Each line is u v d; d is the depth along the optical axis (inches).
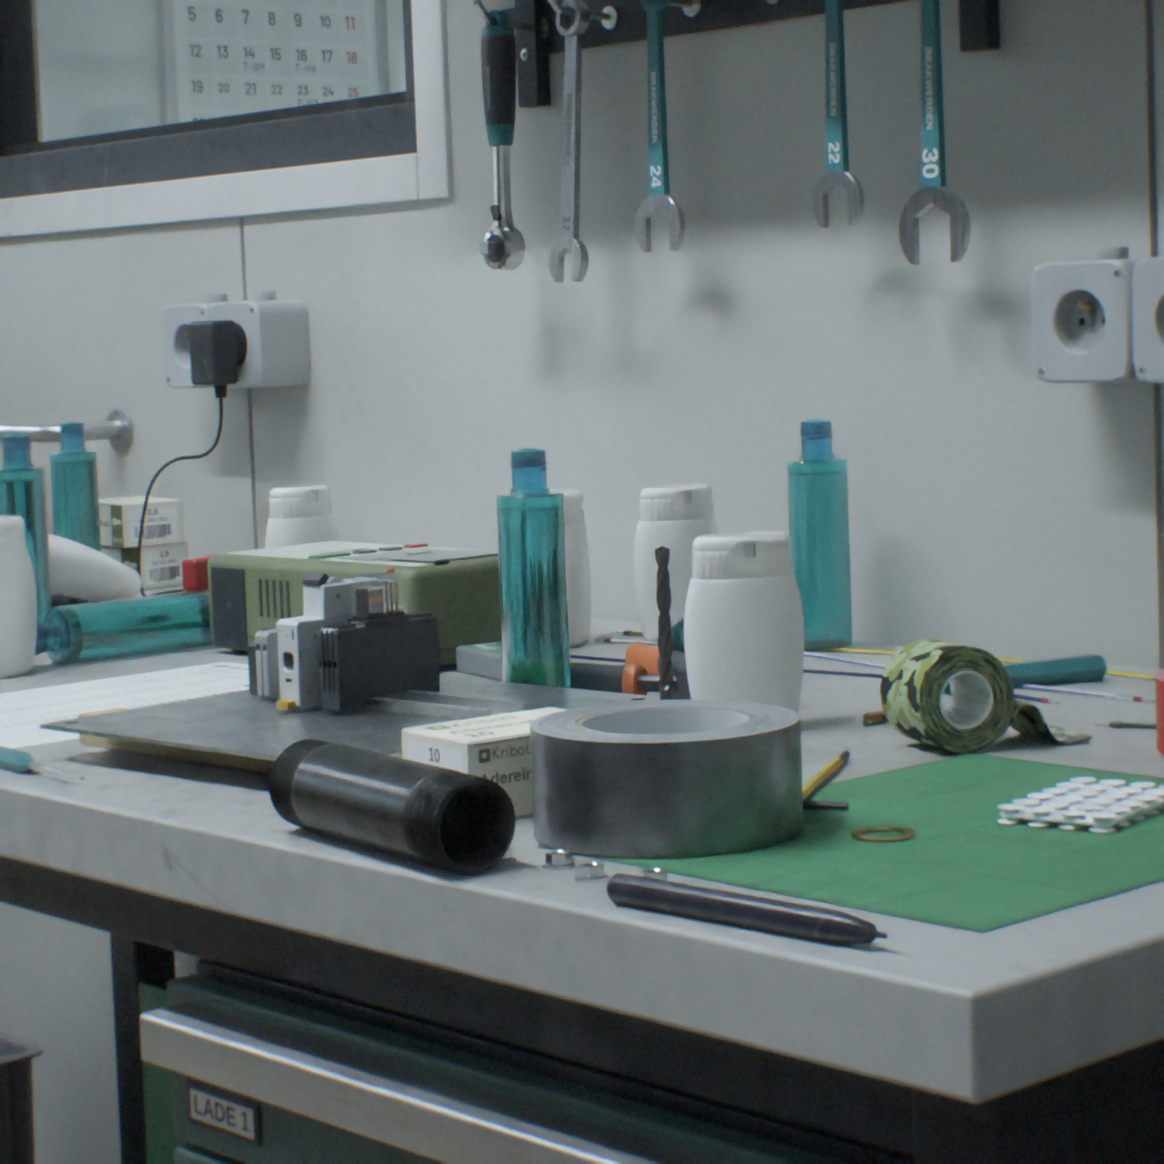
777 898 42.04
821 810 49.02
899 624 72.98
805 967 38.24
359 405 90.53
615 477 81.16
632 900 41.58
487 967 43.69
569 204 78.44
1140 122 65.85
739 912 39.96
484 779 44.62
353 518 91.24
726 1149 42.04
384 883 45.63
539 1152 43.40
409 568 69.82
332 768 47.32
